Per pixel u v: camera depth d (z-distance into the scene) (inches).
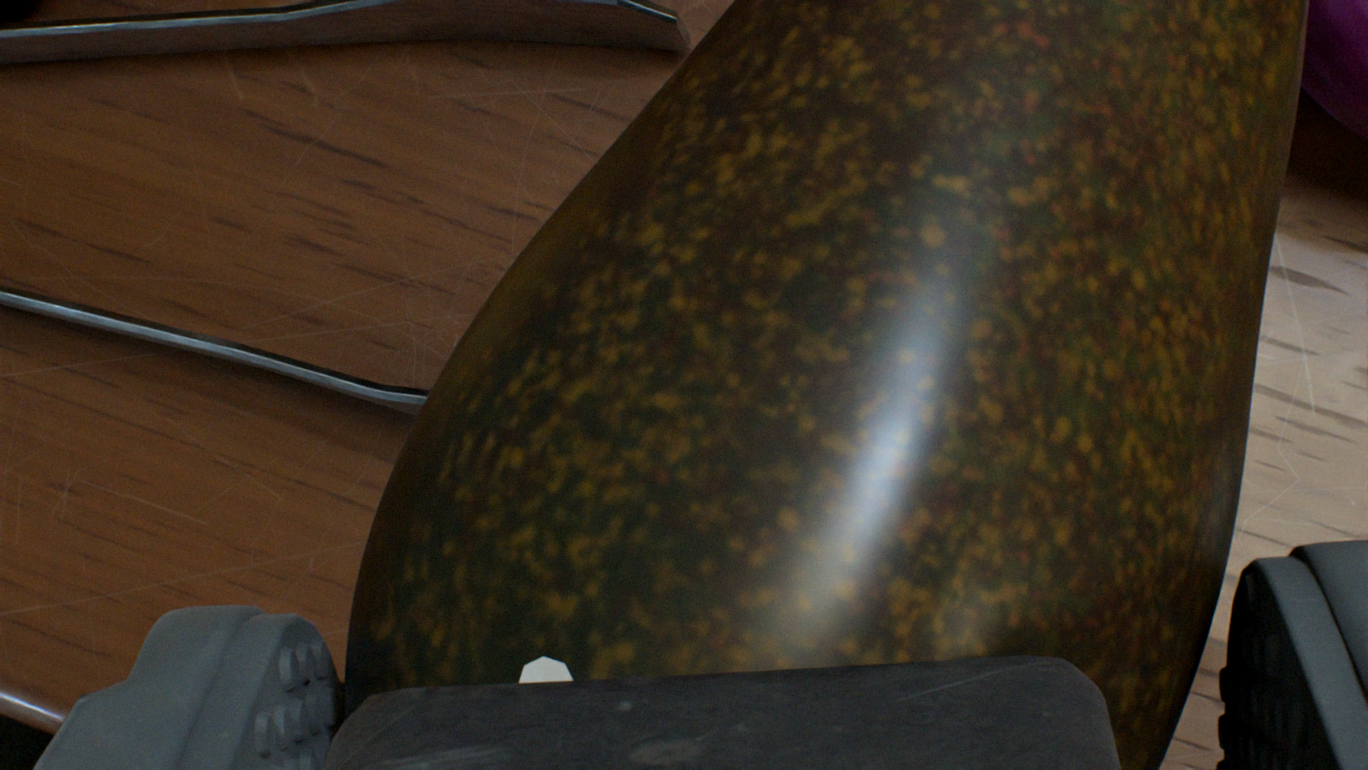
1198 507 6.21
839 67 6.10
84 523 14.04
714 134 6.17
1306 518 13.21
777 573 5.60
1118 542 5.95
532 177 13.97
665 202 6.12
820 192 5.91
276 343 14.03
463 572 5.92
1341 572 5.96
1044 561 5.79
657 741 3.47
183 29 13.66
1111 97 6.11
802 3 6.31
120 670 13.91
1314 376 13.30
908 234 5.83
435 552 6.02
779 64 6.20
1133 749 6.15
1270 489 13.25
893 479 5.65
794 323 5.78
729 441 5.71
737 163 6.06
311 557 13.85
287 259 14.08
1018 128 5.98
